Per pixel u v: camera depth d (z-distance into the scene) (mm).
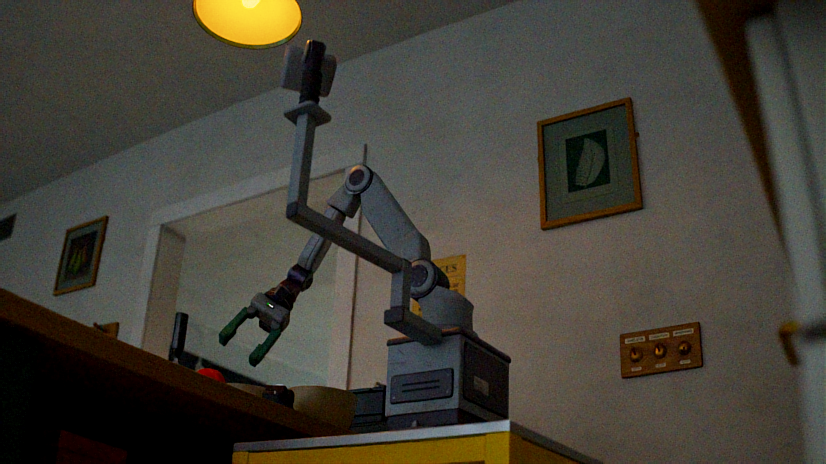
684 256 2357
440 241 2871
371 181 1763
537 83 2897
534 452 1170
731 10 423
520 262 2663
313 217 1244
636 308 2383
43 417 1649
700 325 2253
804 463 1942
